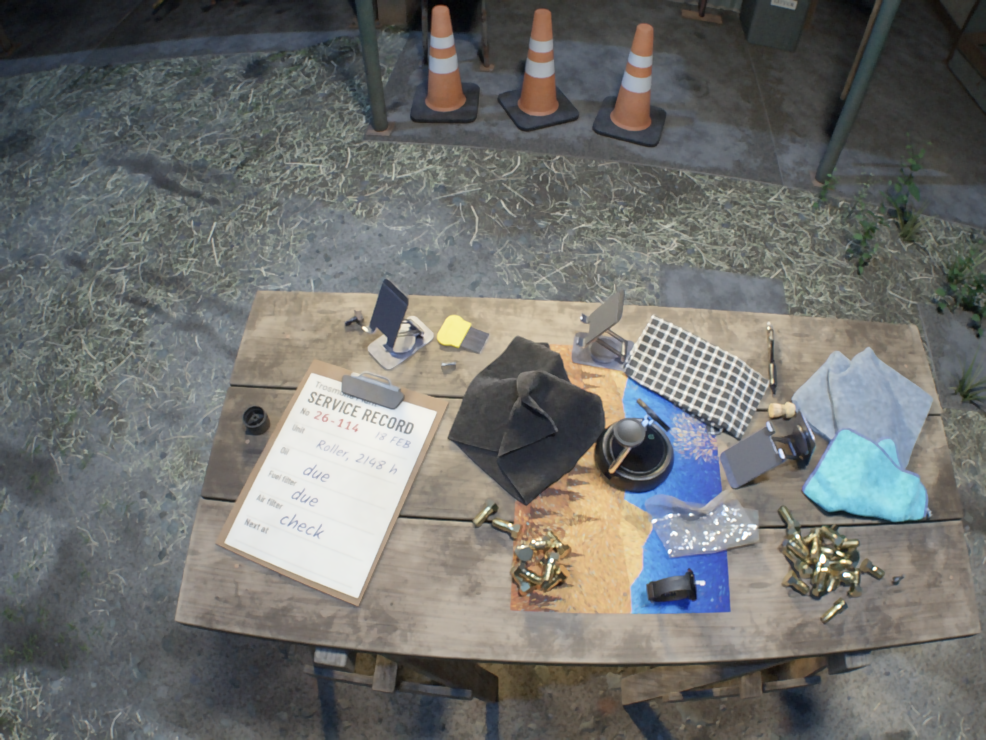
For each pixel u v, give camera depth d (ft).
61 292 7.200
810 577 2.853
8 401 6.364
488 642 2.734
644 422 2.873
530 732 4.819
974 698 4.701
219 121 8.864
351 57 9.643
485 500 3.085
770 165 8.315
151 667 4.970
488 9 10.413
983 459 6.010
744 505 3.059
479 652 2.710
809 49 10.138
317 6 10.650
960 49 9.749
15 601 5.167
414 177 8.096
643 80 7.928
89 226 7.798
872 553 2.899
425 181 8.055
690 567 2.902
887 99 9.463
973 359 6.244
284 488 3.086
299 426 3.264
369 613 2.795
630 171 8.181
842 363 3.396
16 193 8.280
